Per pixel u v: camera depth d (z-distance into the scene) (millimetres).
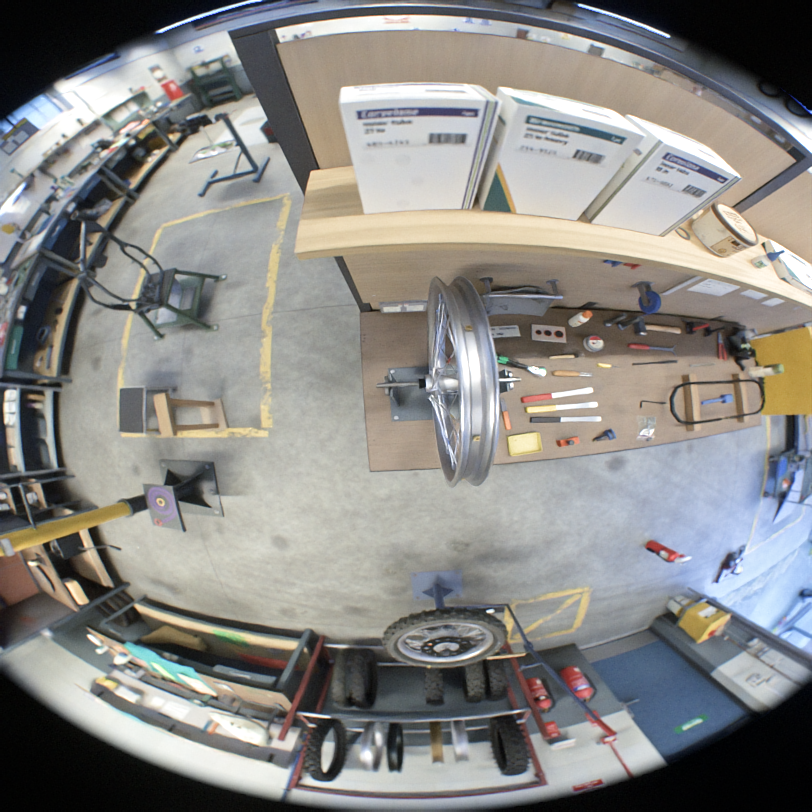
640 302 734
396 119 149
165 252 1958
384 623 1697
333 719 670
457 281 532
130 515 1150
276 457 1812
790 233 261
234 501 1784
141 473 1795
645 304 704
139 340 1885
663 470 1794
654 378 996
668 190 198
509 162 209
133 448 1812
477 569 1743
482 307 405
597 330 1012
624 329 1013
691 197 197
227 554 1746
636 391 992
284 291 1906
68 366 1873
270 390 1848
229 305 1901
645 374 998
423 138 178
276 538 1763
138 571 1708
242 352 1870
